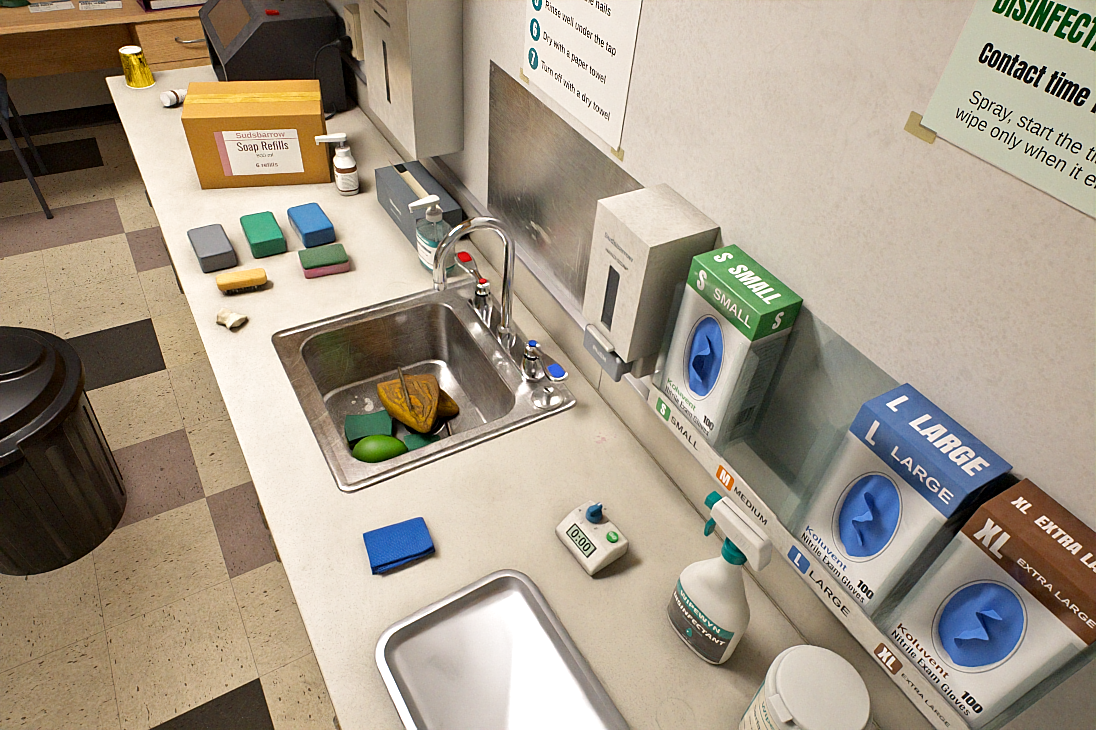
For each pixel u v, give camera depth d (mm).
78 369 1824
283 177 1780
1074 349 619
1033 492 669
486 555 1098
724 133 898
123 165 3474
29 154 3480
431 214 1503
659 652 1010
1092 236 582
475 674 966
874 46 692
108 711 1743
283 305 1475
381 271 1579
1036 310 637
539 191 1362
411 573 1068
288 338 1403
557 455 1247
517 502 1172
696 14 878
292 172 1776
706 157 939
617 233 964
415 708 927
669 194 1005
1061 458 658
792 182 828
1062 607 618
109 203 3242
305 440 1231
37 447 1721
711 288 889
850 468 779
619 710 950
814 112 773
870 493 771
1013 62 591
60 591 1946
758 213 889
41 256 2942
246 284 1479
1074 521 649
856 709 805
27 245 2985
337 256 1553
